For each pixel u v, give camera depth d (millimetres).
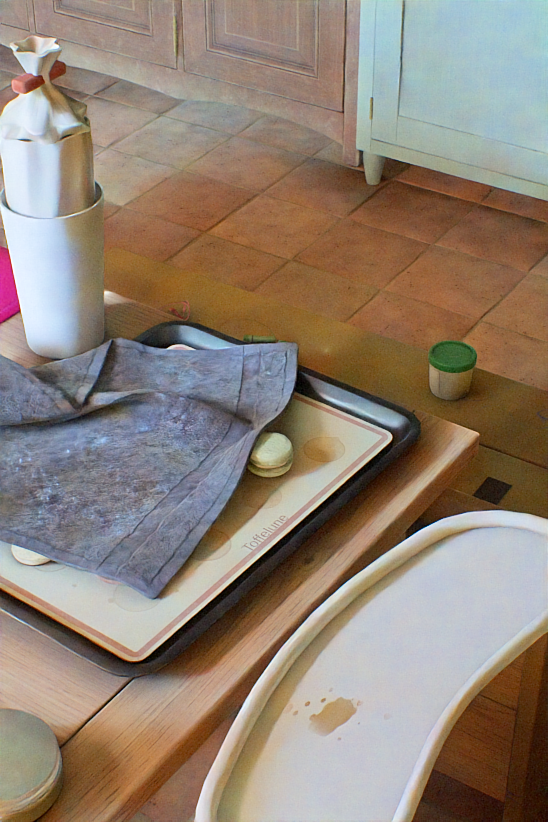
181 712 1084
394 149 3297
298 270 3089
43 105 1326
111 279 2160
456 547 1188
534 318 2933
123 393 1346
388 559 1159
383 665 1081
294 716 1040
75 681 1109
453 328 2902
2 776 993
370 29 3175
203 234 3225
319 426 1364
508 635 1106
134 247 3171
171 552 1204
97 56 3754
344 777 996
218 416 1344
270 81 3488
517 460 1803
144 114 3727
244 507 1268
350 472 1307
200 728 1079
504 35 3015
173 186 3403
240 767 1003
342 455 1328
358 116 3306
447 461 1329
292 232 3223
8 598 1182
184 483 1279
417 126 3233
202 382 1416
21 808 987
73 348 1457
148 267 2188
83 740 1062
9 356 1471
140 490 1267
